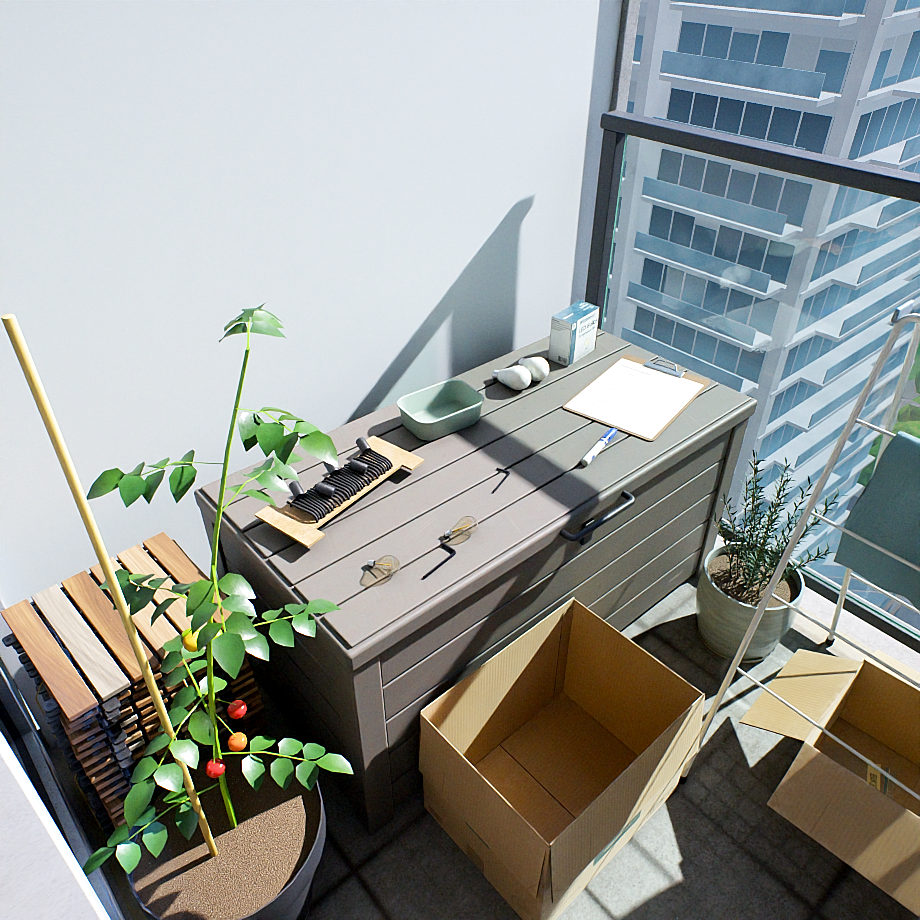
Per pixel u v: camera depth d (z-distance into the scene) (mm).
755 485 1780
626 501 1506
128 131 1226
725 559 1871
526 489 1498
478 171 1737
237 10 1252
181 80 1244
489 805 1288
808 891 1439
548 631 1581
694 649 1886
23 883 757
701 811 1558
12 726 1470
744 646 1445
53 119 1154
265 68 1322
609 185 1916
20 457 1350
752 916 1404
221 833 1266
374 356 1784
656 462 1581
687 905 1417
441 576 1306
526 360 1835
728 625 1775
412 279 1753
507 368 1797
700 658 1864
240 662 900
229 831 1268
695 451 1707
